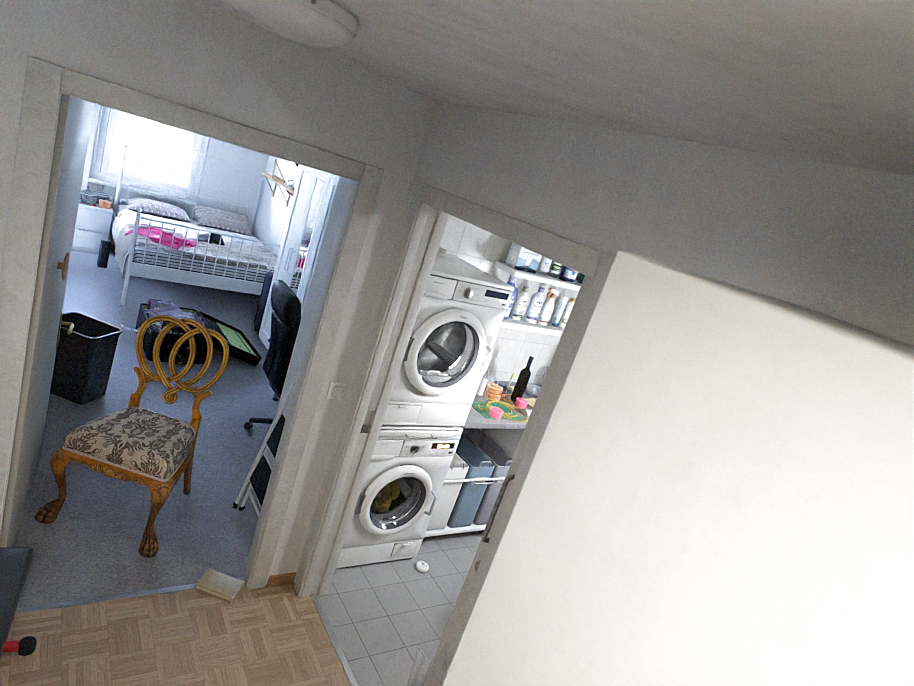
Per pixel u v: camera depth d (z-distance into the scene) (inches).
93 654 90.17
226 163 301.31
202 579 109.33
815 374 23.60
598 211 64.18
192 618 101.98
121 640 93.84
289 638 104.54
